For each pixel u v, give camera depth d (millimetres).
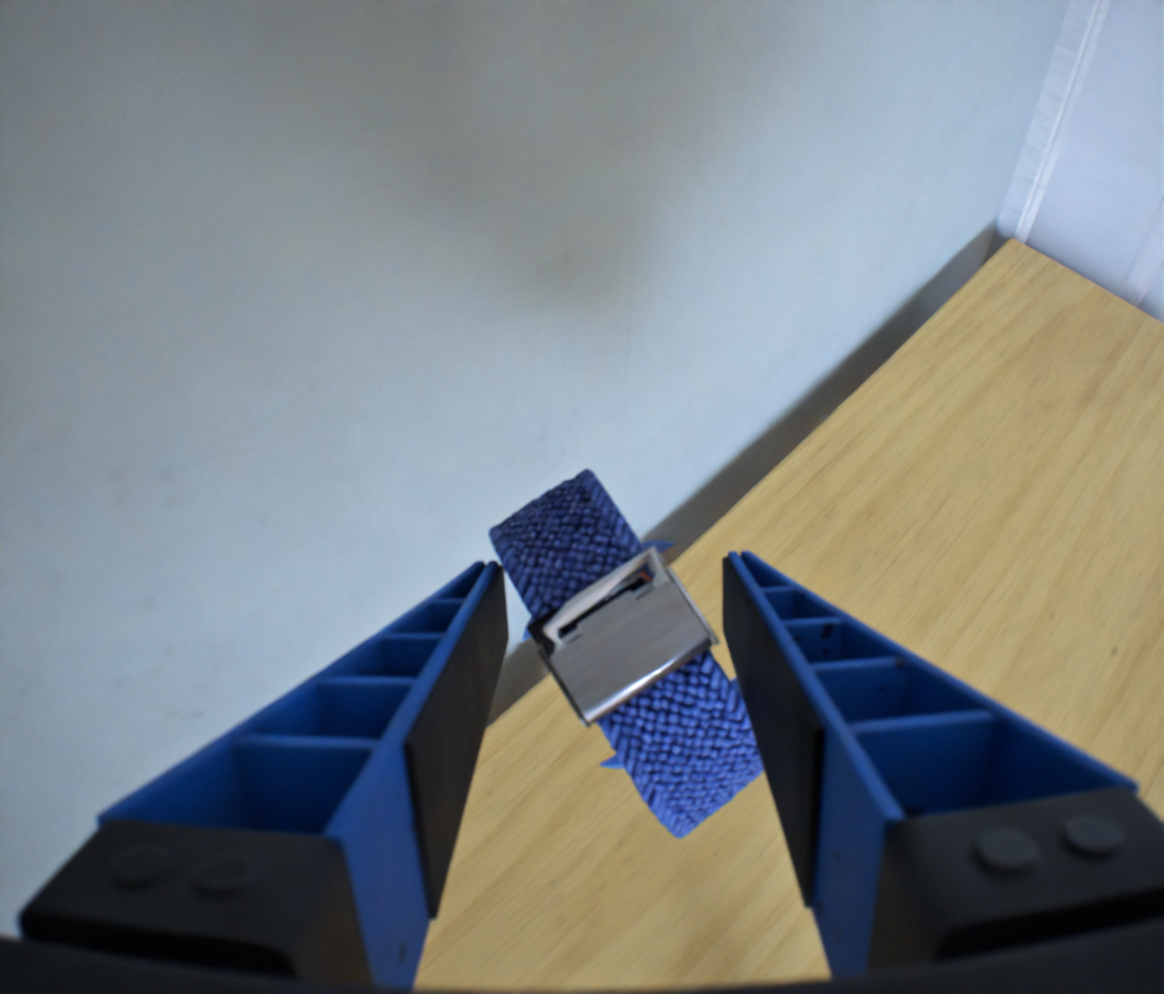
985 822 54
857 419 502
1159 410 503
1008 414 502
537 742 378
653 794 123
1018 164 642
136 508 204
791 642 96
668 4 244
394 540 300
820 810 76
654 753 121
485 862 341
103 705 231
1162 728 364
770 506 462
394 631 108
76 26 130
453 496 313
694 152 301
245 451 224
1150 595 414
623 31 238
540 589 127
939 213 553
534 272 274
